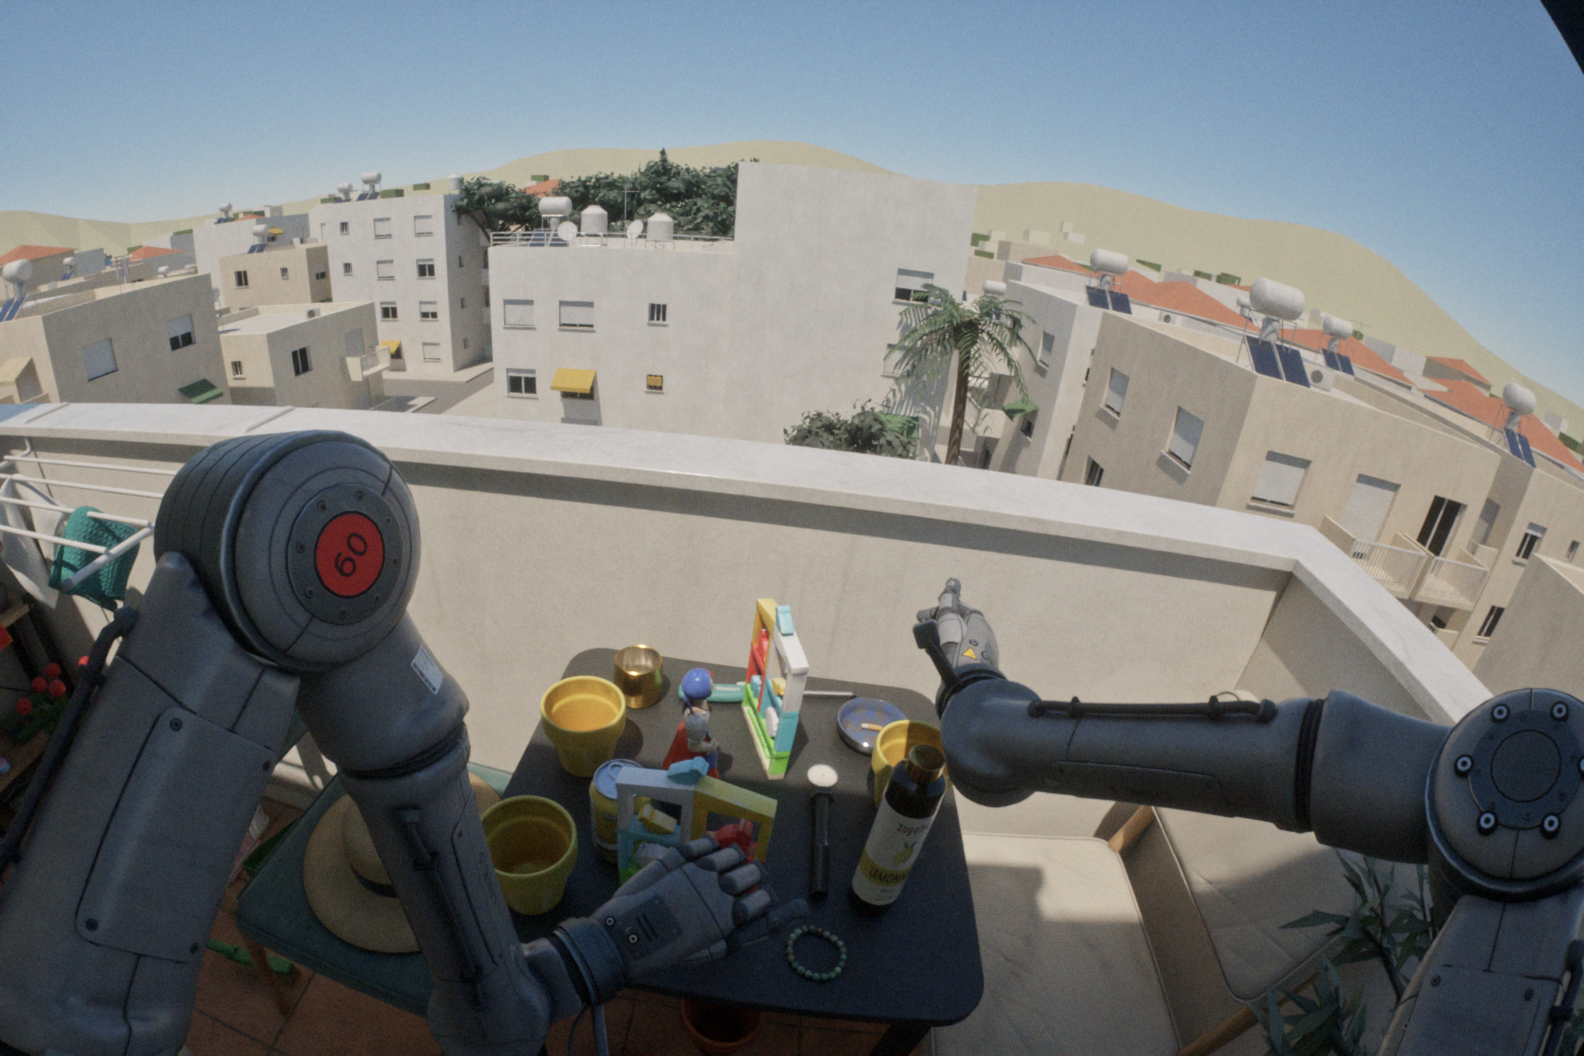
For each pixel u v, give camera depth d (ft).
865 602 3.078
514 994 1.169
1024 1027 2.338
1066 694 3.114
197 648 0.637
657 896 1.441
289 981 3.604
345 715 0.853
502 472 3.100
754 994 1.831
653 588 3.256
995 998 2.485
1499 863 0.363
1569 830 0.288
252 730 0.693
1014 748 1.288
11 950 0.439
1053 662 3.040
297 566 0.690
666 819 1.949
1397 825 0.562
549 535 3.220
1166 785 0.975
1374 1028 1.343
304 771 4.695
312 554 0.707
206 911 0.626
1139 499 2.919
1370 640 1.905
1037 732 1.252
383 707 0.889
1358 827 0.624
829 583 3.065
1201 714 0.949
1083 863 3.113
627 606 3.336
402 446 3.063
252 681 0.691
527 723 3.885
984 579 2.905
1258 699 2.674
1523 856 0.335
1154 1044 2.153
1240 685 2.844
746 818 1.783
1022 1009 2.415
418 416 3.481
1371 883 0.906
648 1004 3.840
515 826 2.146
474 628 3.601
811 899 2.145
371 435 3.199
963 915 2.061
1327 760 0.695
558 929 1.398
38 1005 0.424
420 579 3.509
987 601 2.954
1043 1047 2.241
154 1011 0.536
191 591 0.649
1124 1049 2.164
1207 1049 1.947
